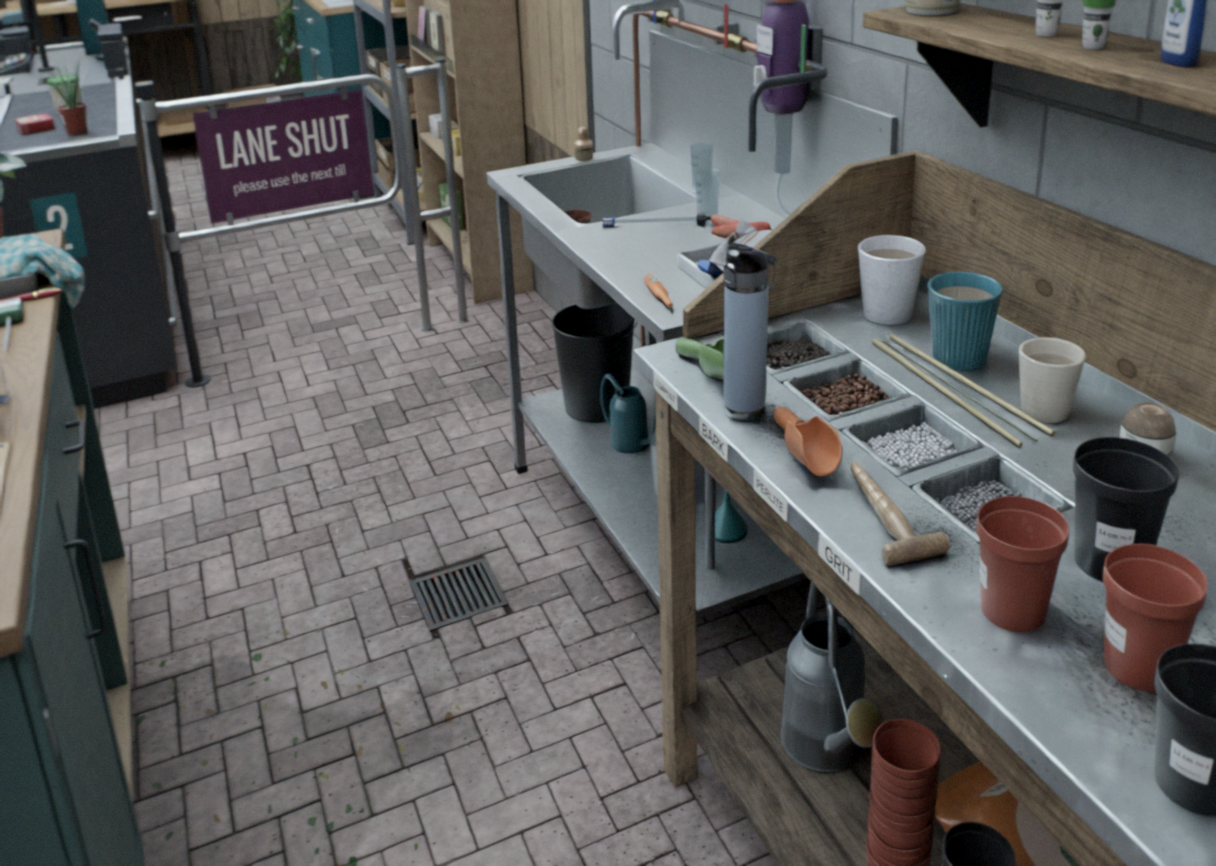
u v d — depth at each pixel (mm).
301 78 8569
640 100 3817
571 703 2856
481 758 2701
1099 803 1197
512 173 3499
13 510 1738
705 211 3082
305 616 3219
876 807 1947
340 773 2681
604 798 2575
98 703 2097
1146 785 1214
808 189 2867
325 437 4157
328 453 4049
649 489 3246
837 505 1726
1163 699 1165
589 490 3257
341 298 5371
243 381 4613
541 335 4877
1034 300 2134
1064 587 1522
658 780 2613
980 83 2184
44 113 4580
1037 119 2103
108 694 2772
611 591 3255
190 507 3769
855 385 2127
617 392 3445
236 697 2933
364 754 2731
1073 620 1462
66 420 2362
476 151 4998
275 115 4431
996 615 1453
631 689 2888
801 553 1825
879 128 2540
